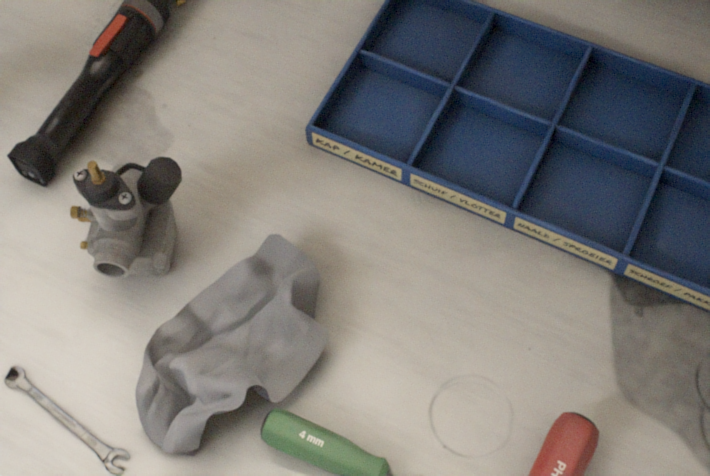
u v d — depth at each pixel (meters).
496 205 0.643
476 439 0.587
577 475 0.549
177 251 0.663
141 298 0.646
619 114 0.700
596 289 0.634
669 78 0.697
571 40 0.714
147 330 0.633
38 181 0.694
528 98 0.711
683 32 0.742
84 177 0.575
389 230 0.664
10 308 0.646
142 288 0.649
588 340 0.617
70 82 0.743
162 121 0.720
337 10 0.768
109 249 0.592
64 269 0.659
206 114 0.721
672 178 0.658
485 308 0.631
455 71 0.727
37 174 0.685
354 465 0.564
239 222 0.672
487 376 0.607
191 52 0.753
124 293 0.648
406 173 0.665
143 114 0.724
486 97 0.691
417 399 0.601
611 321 0.623
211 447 0.592
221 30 0.763
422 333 0.624
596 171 0.676
